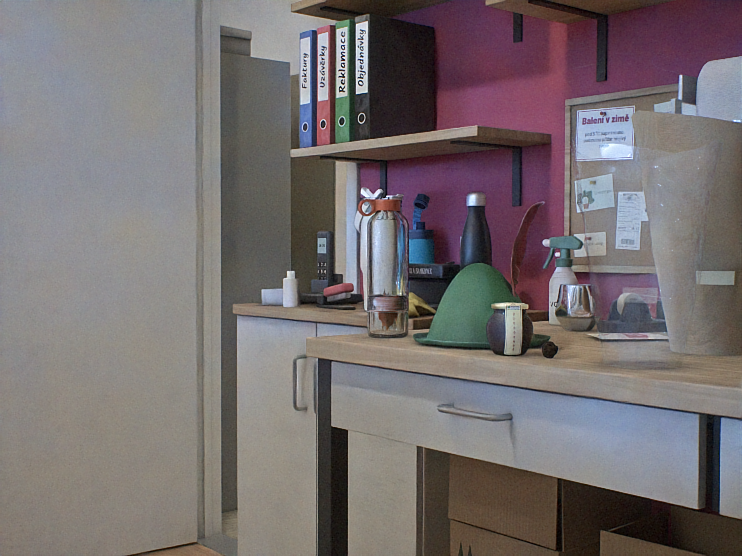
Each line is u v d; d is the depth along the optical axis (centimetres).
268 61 398.7
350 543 217.5
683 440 121.8
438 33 251.7
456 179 247.8
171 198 339.9
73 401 320.7
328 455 177.9
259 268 398.6
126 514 333.0
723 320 148.4
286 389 235.3
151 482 338.3
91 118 321.8
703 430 120.8
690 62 196.7
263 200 398.9
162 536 341.3
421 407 158.3
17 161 307.6
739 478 116.2
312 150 253.6
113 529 330.3
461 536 177.2
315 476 227.0
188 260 344.5
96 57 322.3
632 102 206.0
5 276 306.4
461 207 246.6
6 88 305.0
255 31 521.4
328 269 254.3
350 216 278.4
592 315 191.6
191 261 345.2
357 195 276.5
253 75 394.3
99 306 325.2
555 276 208.1
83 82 319.8
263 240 399.4
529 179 229.5
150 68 333.9
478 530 173.9
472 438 149.7
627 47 208.1
